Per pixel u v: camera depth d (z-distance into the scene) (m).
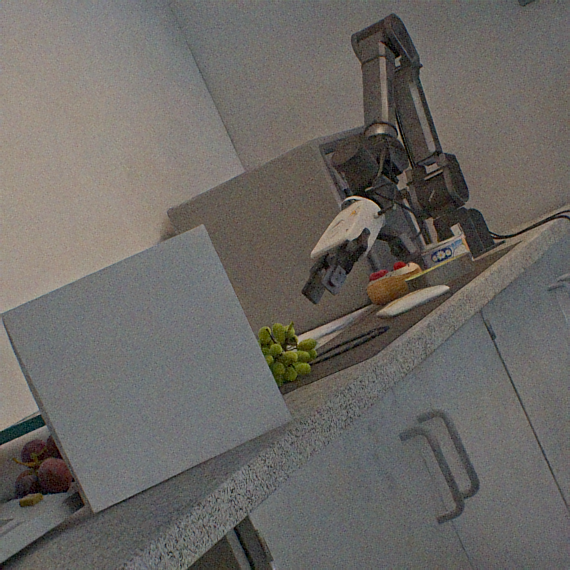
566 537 2.078
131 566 1.063
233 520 1.219
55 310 1.402
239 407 1.434
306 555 1.357
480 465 1.870
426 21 3.004
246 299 2.708
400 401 1.707
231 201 2.675
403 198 2.840
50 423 1.410
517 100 2.982
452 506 1.731
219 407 1.431
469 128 3.025
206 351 1.428
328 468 1.468
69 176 2.530
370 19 3.039
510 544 1.861
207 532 1.175
